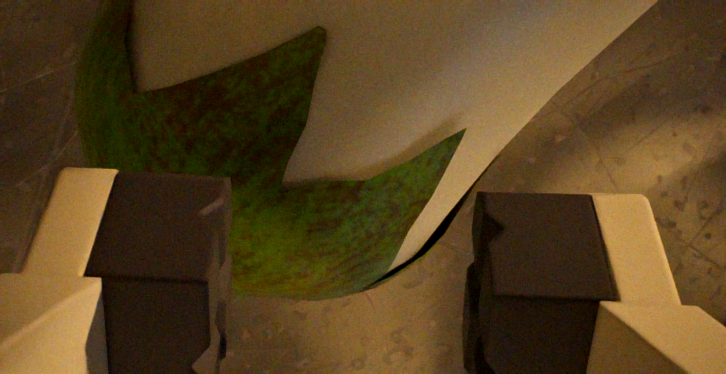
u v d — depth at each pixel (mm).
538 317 99
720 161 202
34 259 99
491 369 105
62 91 182
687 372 90
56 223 103
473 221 115
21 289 95
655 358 93
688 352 92
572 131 197
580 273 101
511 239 104
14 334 90
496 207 108
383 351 199
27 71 181
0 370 90
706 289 206
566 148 197
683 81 199
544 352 101
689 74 198
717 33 198
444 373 201
